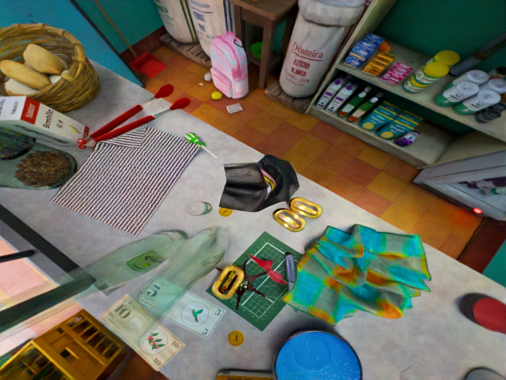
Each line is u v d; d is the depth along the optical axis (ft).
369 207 3.972
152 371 3.275
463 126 3.707
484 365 0.835
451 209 3.935
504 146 2.756
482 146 3.110
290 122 4.540
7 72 1.002
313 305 0.893
